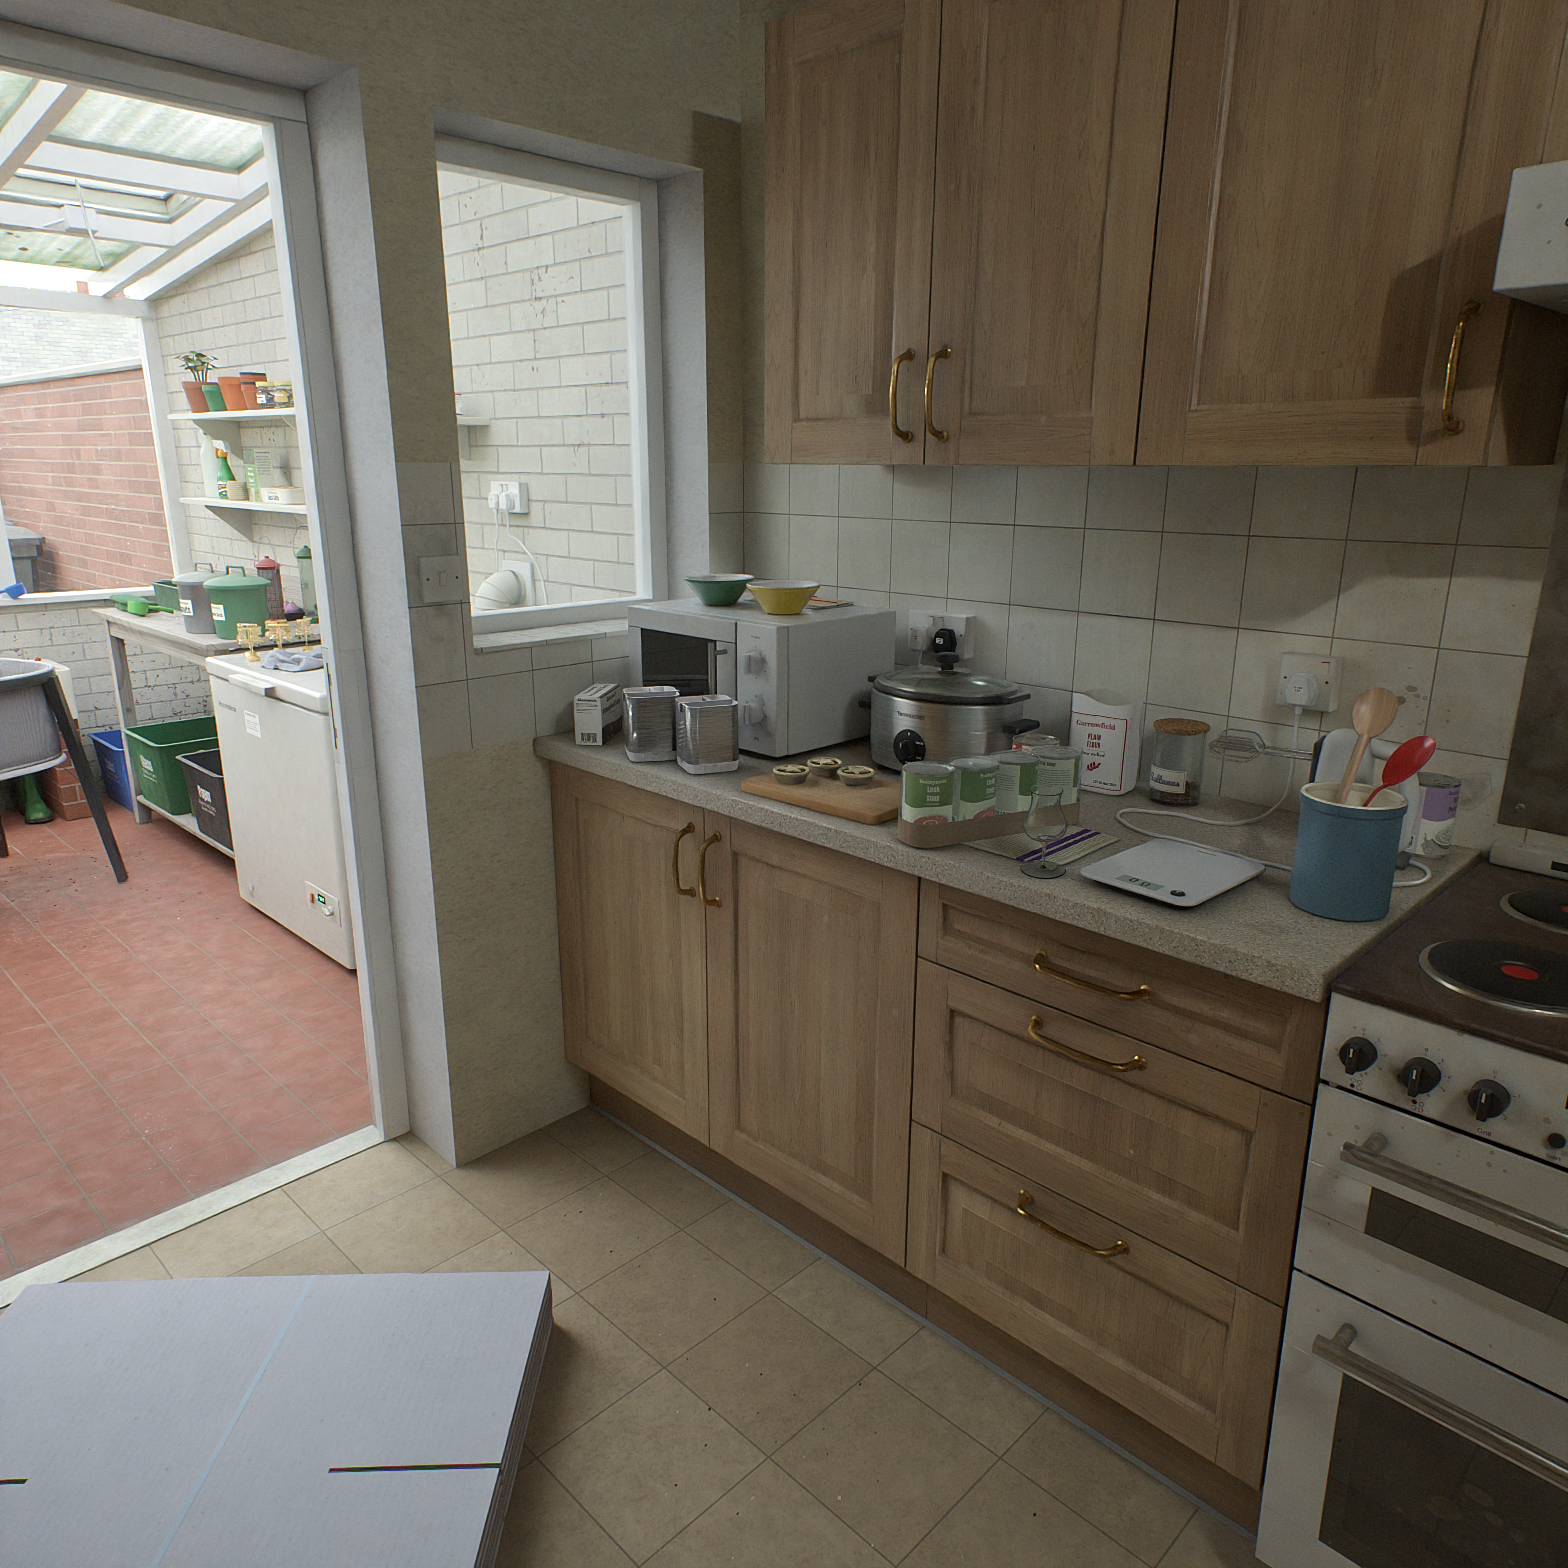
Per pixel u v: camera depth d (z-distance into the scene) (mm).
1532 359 1399
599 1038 2500
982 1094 1744
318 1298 1941
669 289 2555
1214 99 1478
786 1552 1611
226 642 3769
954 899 1705
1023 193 1687
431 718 2214
